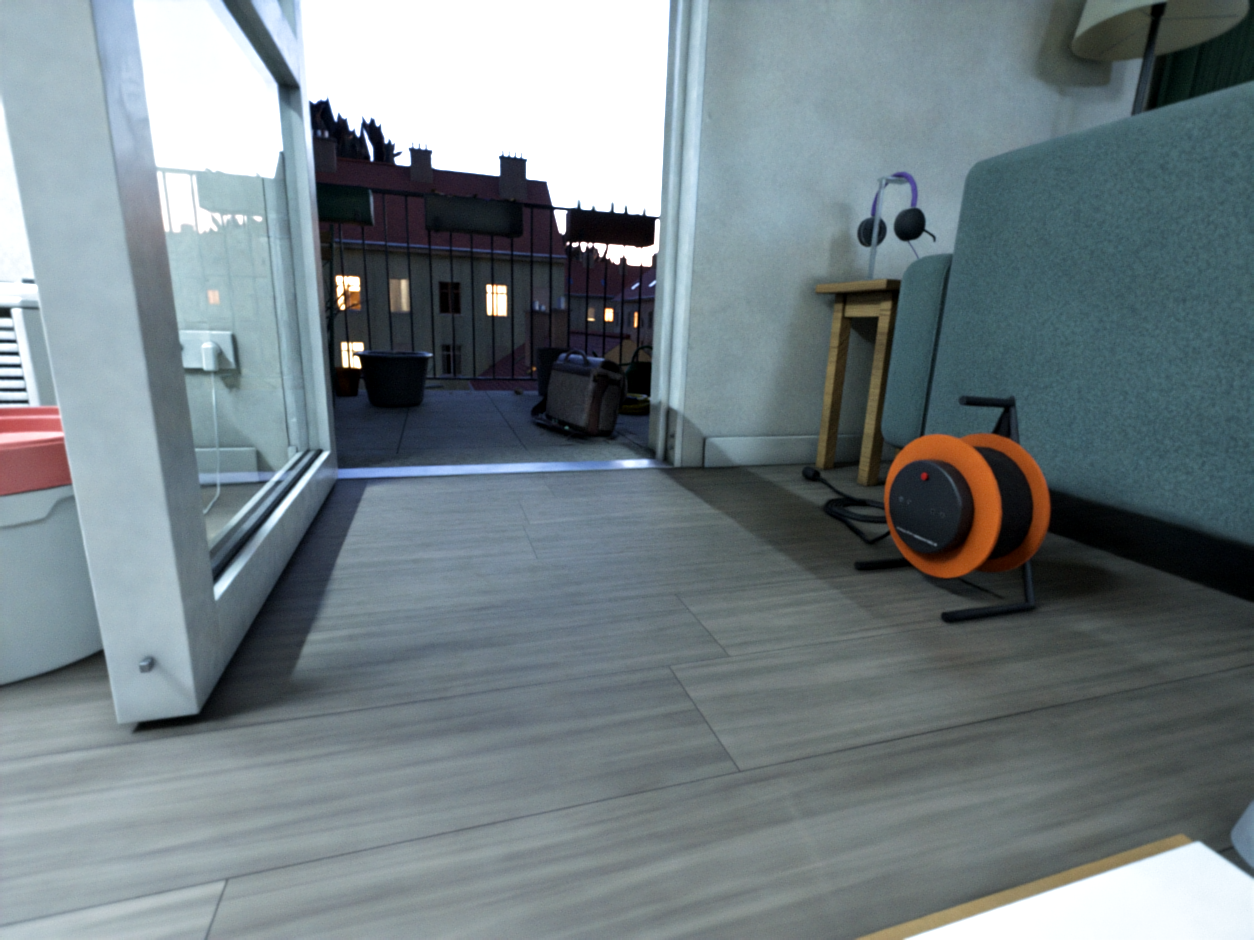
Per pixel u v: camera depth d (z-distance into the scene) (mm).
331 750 581
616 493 1507
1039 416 1126
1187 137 895
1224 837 520
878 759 598
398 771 558
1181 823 533
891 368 1491
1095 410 1028
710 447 1812
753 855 483
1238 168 839
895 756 604
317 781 542
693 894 448
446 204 3046
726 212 1668
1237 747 638
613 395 2231
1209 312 876
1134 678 762
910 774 580
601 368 2181
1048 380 1107
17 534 638
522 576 995
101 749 571
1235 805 557
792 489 1611
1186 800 560
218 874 449
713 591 966
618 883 455
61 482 644
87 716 616
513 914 428
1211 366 875
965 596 985
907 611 923
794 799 543
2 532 628
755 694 697
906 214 1542
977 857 490
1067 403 1074
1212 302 873
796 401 1880
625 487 1566
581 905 436
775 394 1852
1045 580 1064
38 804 505
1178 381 914
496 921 422
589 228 3285
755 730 635
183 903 426
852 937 421
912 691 715
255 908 425
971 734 642
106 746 575
